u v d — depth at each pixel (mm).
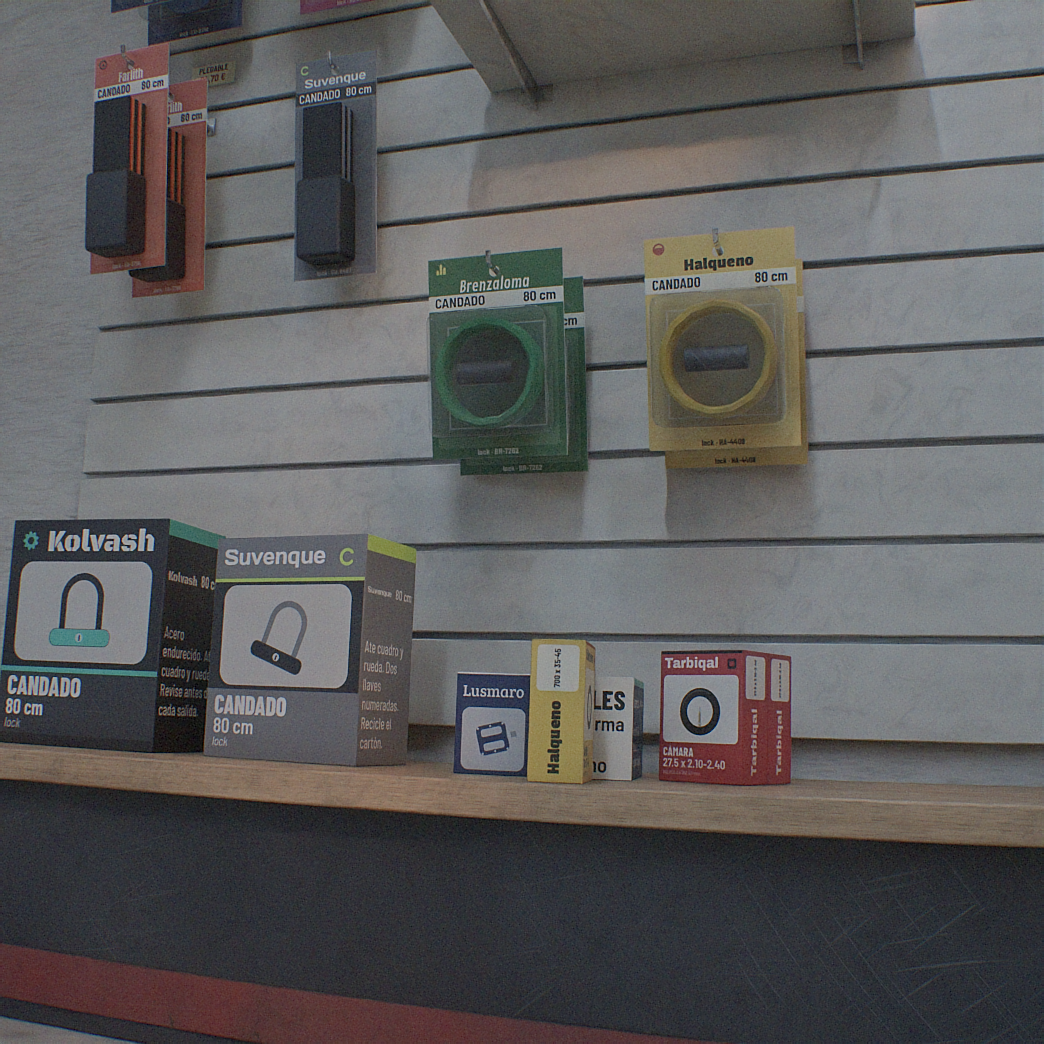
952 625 1153
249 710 1158
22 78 1726
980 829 823
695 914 906
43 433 1592
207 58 1588
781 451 1222
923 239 1227
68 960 1080
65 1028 1078
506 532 1325
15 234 1674
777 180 1295
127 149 1358
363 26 1510
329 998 989
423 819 992
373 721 1132
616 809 911
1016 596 1138
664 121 1347
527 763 1042
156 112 1388
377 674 1143
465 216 1422
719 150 1319
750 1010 880
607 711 1036
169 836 1070
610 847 937
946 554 1167
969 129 1230
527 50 1331
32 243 1659
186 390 1502
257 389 1478
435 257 1415
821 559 1207
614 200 1362
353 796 984
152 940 1058
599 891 934
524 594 1306
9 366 1633
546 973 936
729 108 1334
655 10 1243
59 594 1240
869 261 1252
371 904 994
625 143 1359
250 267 1502
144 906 1066
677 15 1250
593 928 930
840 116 1279
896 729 1154
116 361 1548
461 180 1422
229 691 1172
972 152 1225
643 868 925
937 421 1191
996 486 1162
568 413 1296
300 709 1134
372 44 1500
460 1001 955
